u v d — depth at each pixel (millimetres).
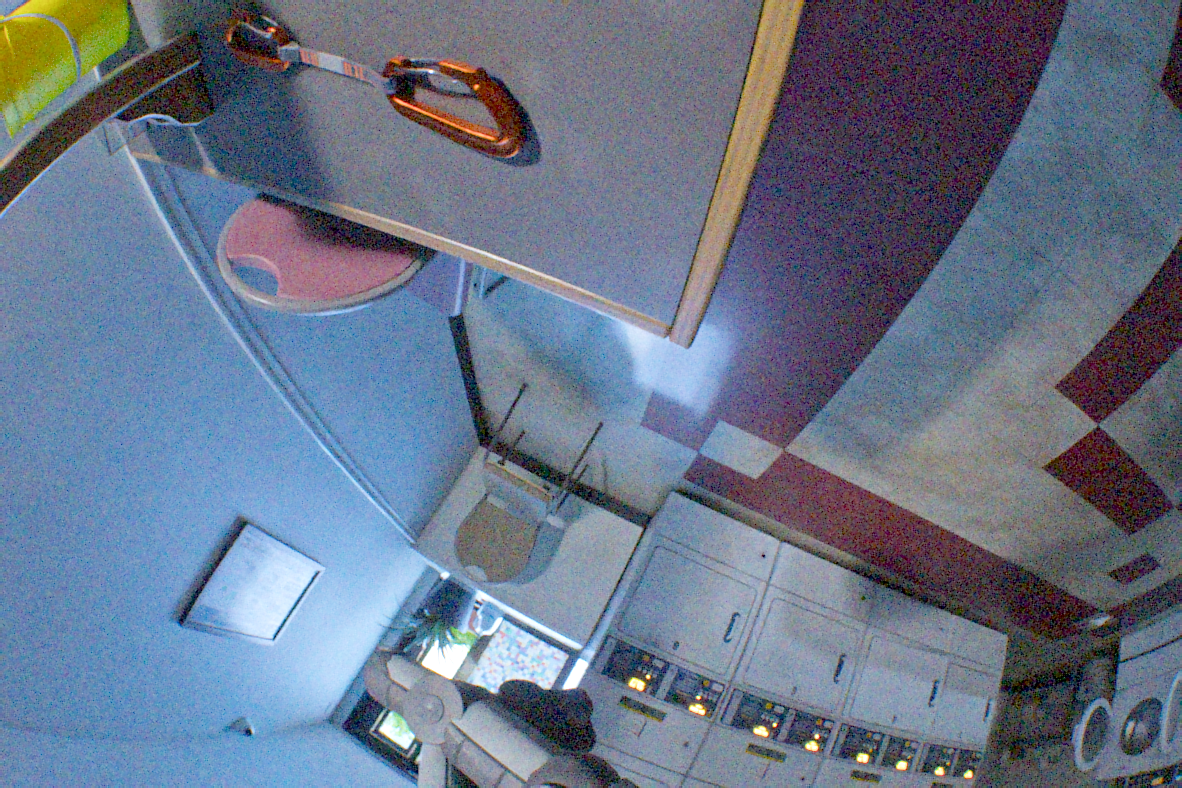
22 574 439
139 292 678
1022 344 828
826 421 1480
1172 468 529
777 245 1104
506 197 252
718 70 144
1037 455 992
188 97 270
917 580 1905
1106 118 318
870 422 1366
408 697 145
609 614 2181
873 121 726
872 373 1224
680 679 1808
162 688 937
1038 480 1042
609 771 114
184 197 693
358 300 676
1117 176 373
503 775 114
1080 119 377
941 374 1070
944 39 492
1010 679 2253
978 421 1083
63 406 552
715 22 129
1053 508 1056
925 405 1180
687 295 244
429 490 2613
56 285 468
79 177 431
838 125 780
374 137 257
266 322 1087
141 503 825
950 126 620
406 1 168
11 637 363
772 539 2205
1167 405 493
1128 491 740
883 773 1402
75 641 589
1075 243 560
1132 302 494
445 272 1069
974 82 514
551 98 189
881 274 986
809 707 1684
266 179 357
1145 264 412
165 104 251
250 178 370
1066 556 1128
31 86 149
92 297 564
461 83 201
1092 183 441
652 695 1766
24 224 348
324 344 1353
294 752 1657
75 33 163
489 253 297
